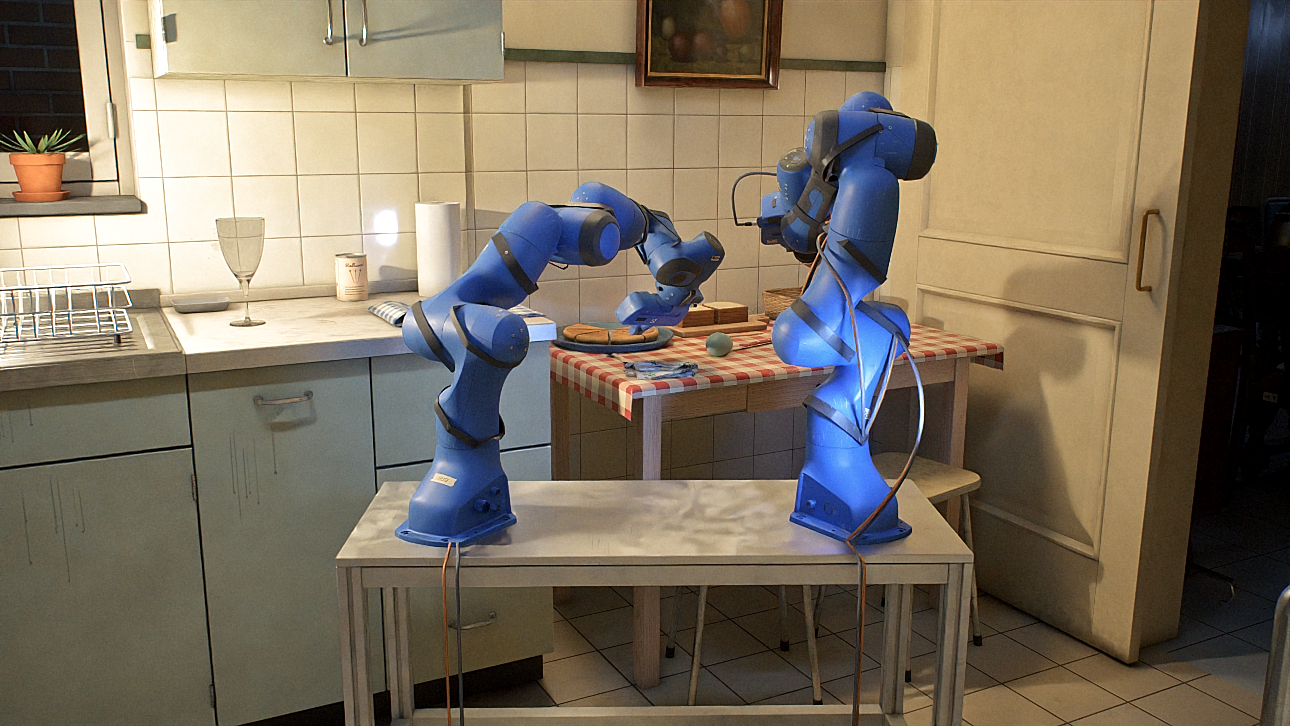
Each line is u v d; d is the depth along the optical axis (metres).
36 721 2.071
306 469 2.217
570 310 3.059
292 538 2.231
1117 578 2.725
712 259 2.439
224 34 2.217
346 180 2.701
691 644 2.839
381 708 2.479
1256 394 3.778
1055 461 2.872
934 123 3.158
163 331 2.261
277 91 2.587
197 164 2.537
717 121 3.161
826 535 1.878
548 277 3.009
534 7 2.845
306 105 2.623
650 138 3.072
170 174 2.515
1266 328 4.066
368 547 1.819
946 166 3.125
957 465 2.952
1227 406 3.143
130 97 2.454
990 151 2.971
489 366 1.827
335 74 2.331
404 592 2.164
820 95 3.308
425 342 1.882
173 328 2.296
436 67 2.427
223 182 2.571
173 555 2.129
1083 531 2.814
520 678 2.633
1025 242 2.890
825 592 2.852
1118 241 2.641
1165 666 2.732
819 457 1.919
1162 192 2.510
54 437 1.992
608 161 3.026
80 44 2.519
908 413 3.358
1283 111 6.840
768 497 2.070
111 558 2.077
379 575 1.786
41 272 2.432
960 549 1.819
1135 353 2.616
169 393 2.068
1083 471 2.794
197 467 2.118
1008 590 3.061
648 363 2.526
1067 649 2.819
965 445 3.164
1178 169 2.468
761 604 3.077
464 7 2.430
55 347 2.119
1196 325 2.680
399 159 2.751
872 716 2.249
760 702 2.555
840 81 3.332
